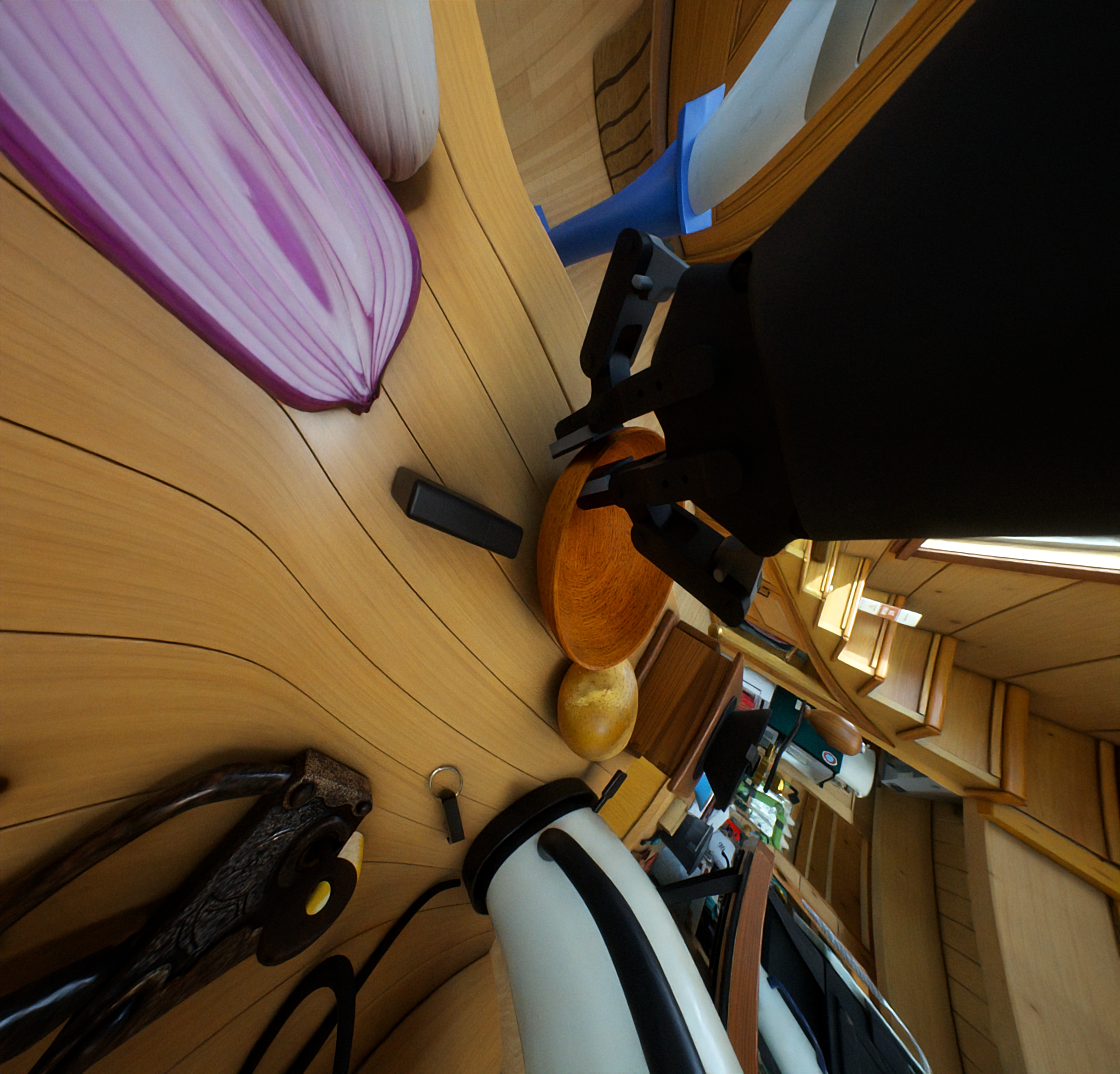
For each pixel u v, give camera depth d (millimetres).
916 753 1764
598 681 227
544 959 179
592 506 166
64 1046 108
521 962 188
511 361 172
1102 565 1319
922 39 969
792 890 2366
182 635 100
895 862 2174
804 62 358
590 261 1200
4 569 86
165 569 95
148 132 57
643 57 1098
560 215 1045
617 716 216
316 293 73
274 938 112
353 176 67
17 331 80
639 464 144
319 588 132
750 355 73
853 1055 652
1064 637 1506
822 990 681
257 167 66
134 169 55
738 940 627
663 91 1205
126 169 55
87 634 93
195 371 89
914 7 963
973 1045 1891
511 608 212
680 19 1146
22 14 52
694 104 417
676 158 432
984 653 1697
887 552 1599
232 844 117
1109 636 1447
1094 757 1719
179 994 119
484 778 232
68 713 96
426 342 141
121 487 88
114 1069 131
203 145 61
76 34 55
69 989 108
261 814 118
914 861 2164
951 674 1804
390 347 93
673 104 1221
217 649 106
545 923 188
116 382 85
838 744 244
